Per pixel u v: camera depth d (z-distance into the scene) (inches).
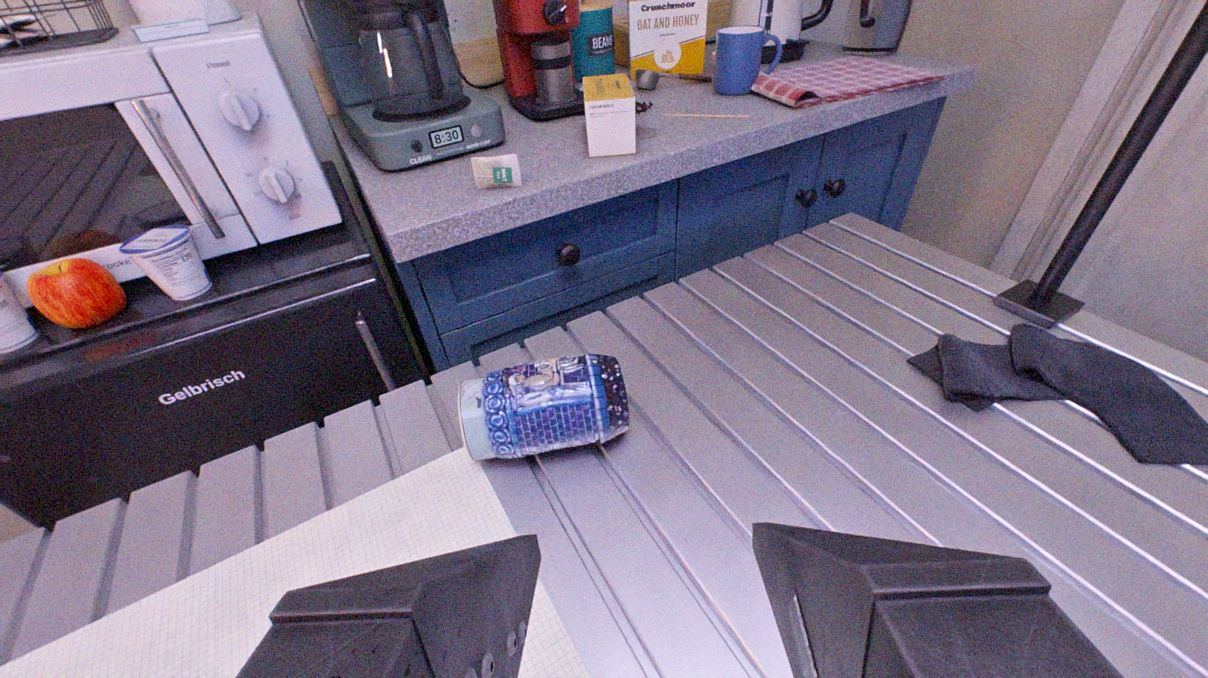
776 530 5.40
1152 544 13.97
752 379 19.97
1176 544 13.92
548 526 15.70
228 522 16.63
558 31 34.07
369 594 3.36
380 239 32.18
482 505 16.43
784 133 30.78
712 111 32.66
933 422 17.72
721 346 21.61
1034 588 2.88
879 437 17.79
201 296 24.67
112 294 23.22
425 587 3.43
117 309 23.58
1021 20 47.17
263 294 25.38
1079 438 16.78
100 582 15.38
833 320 22.42
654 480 16.71
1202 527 14.24
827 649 3.89
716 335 22.20
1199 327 46.58
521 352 22.26
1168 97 16.29
